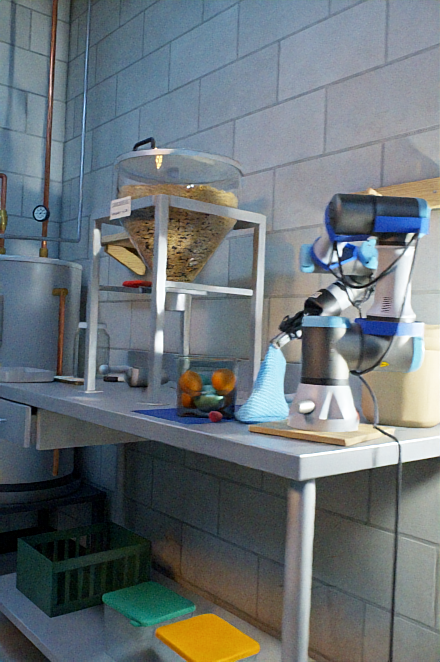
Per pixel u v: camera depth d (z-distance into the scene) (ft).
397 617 5.001
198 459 7.073
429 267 4.894
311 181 5.888
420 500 4.882
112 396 5.429
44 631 5.821
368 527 5.252
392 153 5.195
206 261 5.630
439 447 3.873
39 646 5.653
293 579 3.218
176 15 7.723
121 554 6.598
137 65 8.398
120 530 7.327
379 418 4.261
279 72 6.272
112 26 8.974
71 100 9.920
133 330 8.237
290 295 6.050
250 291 5.622
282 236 6.161
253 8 6.611
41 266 7.937
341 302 4.497
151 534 7.751
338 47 5.685
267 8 6.441
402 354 3.686
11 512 7.613
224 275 6.830
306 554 3.221
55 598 6.124
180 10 7.660
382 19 5.315
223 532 6.695
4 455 7.786
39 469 7.975
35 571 6.387
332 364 3.656
